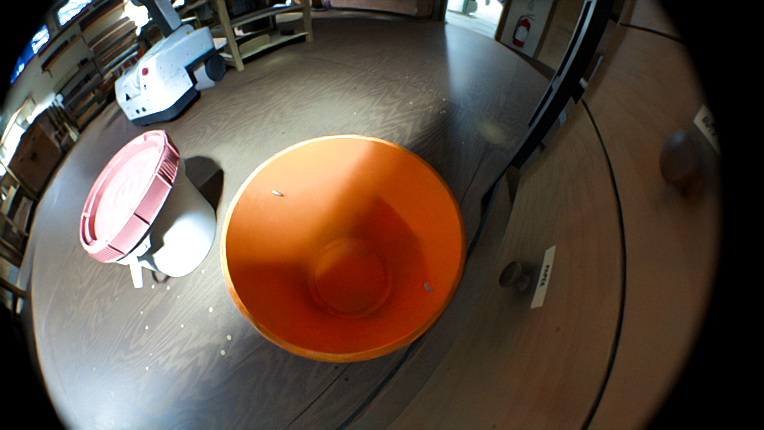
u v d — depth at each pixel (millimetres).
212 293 408
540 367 78
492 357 136
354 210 398
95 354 217
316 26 1686
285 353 352
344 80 901
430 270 245
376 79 907
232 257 194
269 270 272
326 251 469
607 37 326
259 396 294
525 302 148
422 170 249
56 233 428
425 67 1022
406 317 202
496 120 762
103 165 705
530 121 773
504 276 177
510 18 1503
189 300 393
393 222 365
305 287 401
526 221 248
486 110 800
